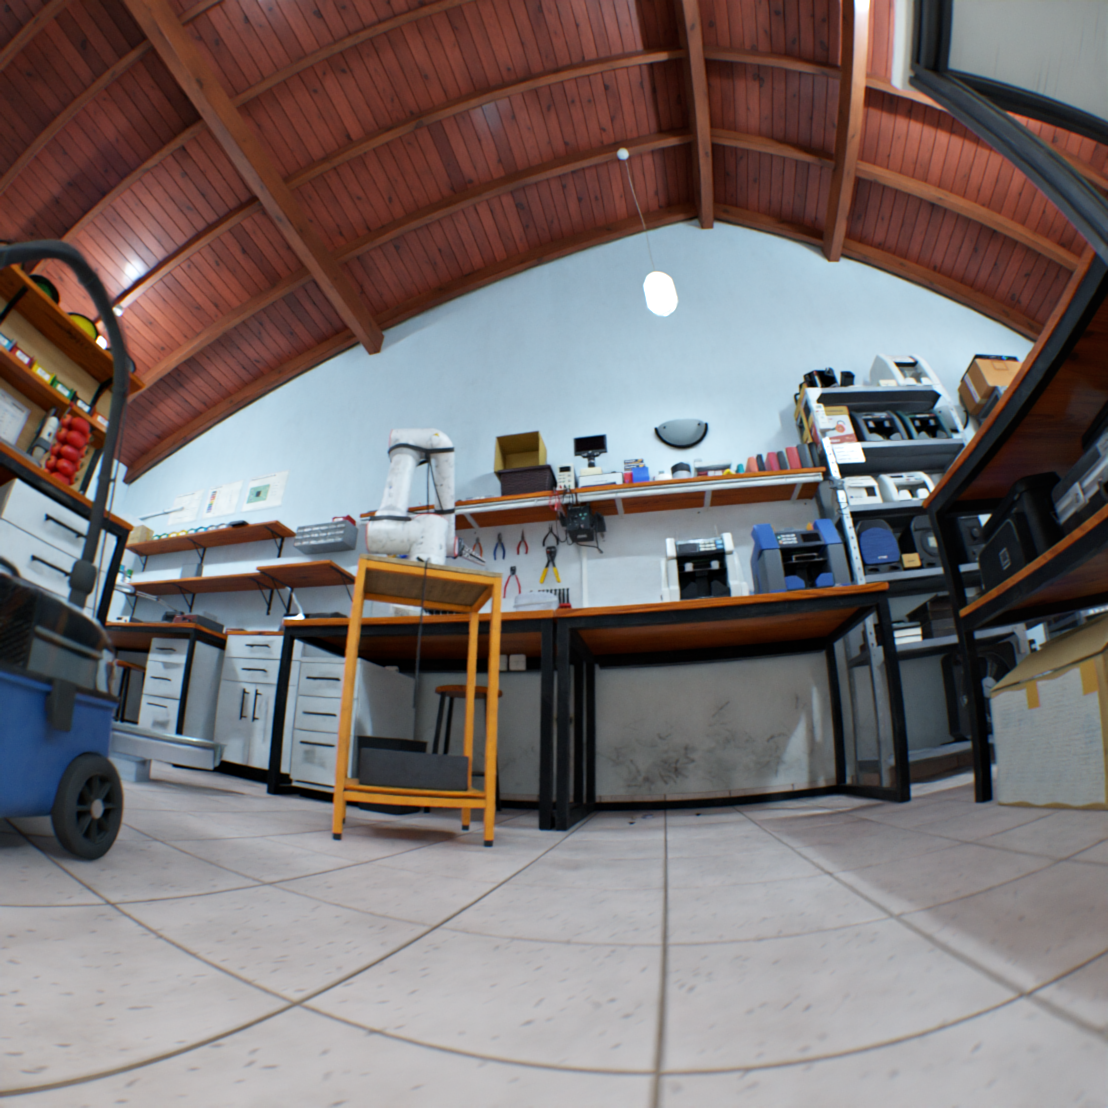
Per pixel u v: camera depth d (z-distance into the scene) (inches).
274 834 40.23
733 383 114.36
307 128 92.91
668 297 90.96
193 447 160.97
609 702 93.35
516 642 86.19
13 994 4.87
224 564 132.65
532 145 115.75
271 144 92.92
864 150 91.93
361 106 92.65
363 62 82.01
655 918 23.42
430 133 105.35
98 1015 6.36
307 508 131.74
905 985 9.99
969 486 45.19
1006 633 69.46
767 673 87.79
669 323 126.66
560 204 135.58
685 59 91.67
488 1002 13.66
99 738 21.90
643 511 105.87
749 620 73.06
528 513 107.83
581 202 136.41
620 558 103.42
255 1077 6.73
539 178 120.63
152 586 127.90
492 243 142.62
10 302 43.81
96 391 64.32
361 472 131.51
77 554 46.31
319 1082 7.32
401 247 134.75
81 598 27.79
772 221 130.50
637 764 87.43
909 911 16.46
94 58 48.65
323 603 118.11
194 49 57.72
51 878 13.58
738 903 24.33
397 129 97.28
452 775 51.17
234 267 119.77
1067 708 23.88
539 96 102.34
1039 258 78.12
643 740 88.94
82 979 7.63
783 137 104.01
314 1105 6.29
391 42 79.26
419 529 63.30
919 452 87.41
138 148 76.27
